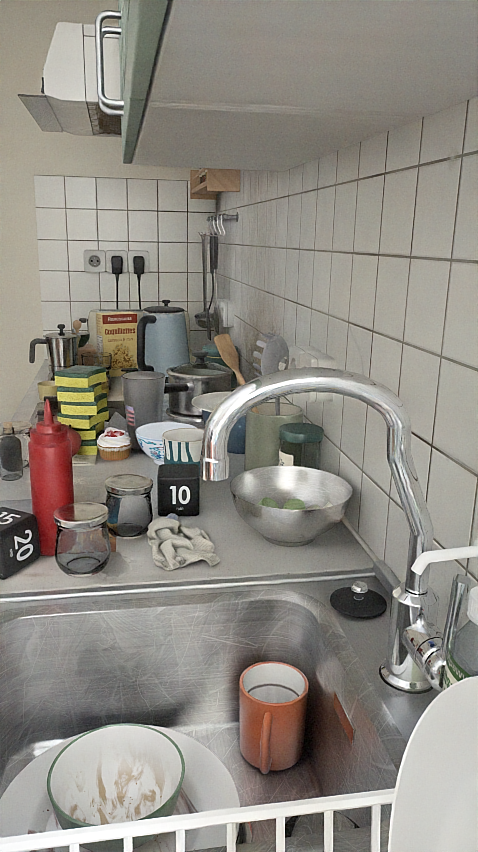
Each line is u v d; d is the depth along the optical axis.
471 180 0.648
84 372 1.287
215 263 2.004
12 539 0.835
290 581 0.857
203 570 0.874
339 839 0.492
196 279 2.337
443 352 0.712
